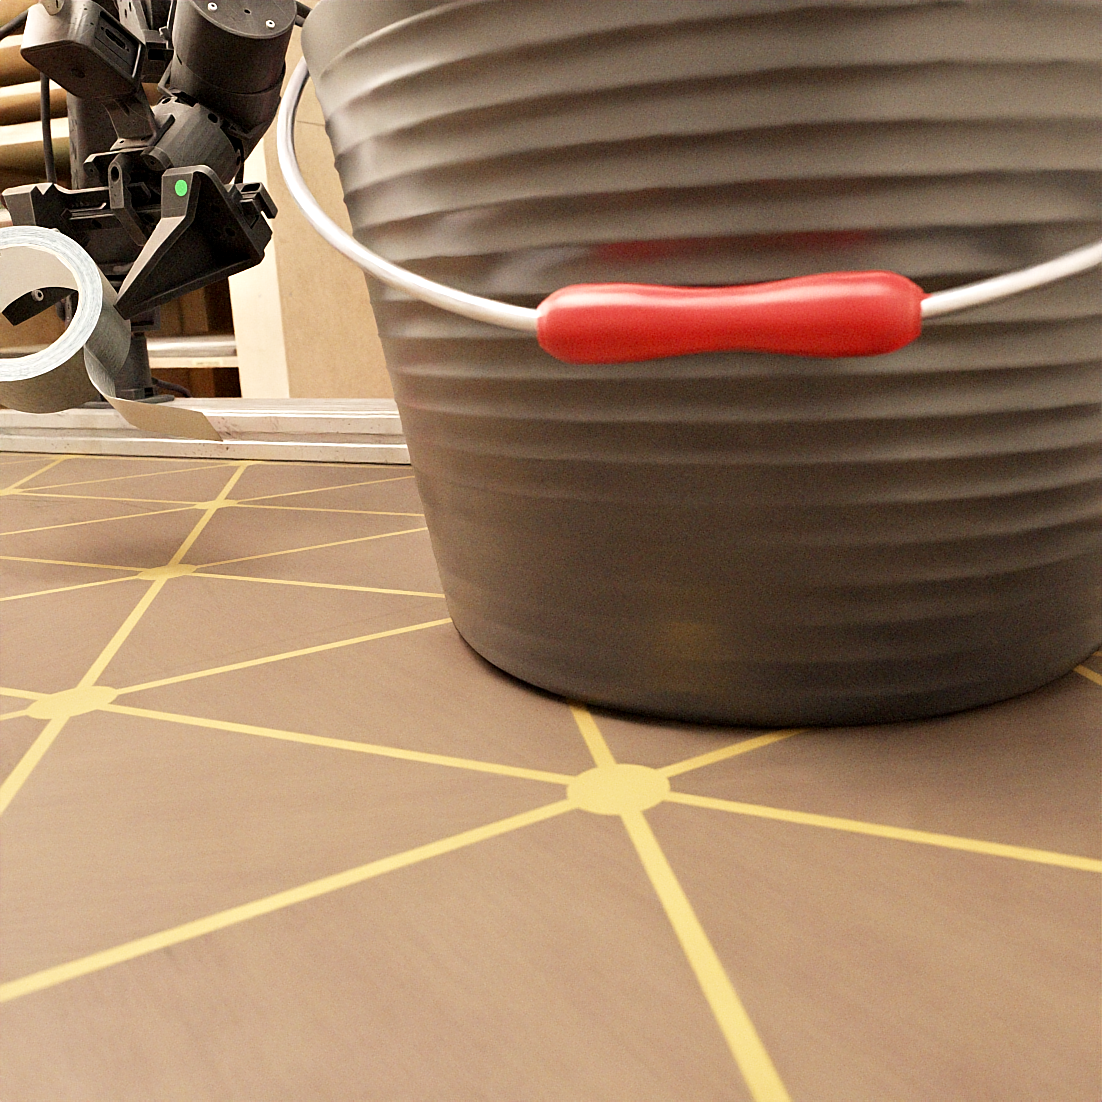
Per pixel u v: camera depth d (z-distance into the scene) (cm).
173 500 78.4
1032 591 33.1
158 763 34.1
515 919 24.9
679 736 34.3
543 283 30.7
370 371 262.9
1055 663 35.0
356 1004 22.2
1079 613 34.9
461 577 39.1
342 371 252.9
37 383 54.2
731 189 27.7
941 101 26.6
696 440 30.6
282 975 23.2
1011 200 27.8
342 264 250.4
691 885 25.9
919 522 31.0
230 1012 22.1
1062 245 28.7
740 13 26.1
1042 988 21.7
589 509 32.9
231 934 24.8
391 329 37.5
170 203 57.5
